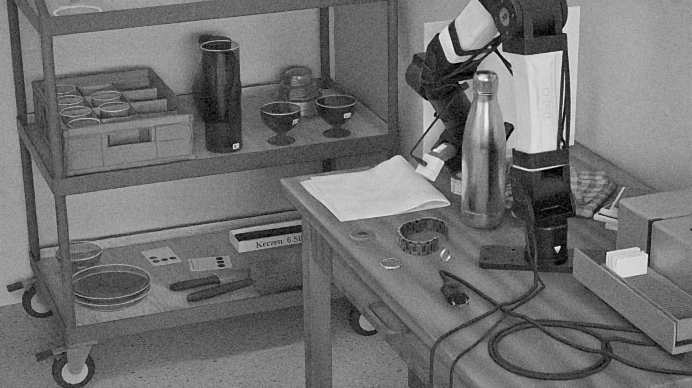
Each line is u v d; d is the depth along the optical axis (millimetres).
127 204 4068
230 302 3634
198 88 3771
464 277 2287
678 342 2016
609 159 2798
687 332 2020
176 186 4101
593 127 2838
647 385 1969
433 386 2228
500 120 2405
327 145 3585
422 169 2535
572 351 2060
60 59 3870
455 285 2221
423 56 2542
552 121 2265
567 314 2166
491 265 2310
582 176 2664
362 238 2418
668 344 2024
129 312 3643
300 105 3834
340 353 3761
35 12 3289
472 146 2408
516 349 2067
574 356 2046
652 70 2615
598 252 2342
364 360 3725
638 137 2690
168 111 3580
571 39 2734
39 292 3922
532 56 2230
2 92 3846
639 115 2677
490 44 2386
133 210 4080
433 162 2527
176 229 4062
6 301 4040
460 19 2387
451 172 2632
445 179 2671
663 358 2038
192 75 4010
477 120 2397
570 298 2214
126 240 4022
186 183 4108
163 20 3341
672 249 2114
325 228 2481
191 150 3529
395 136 3642
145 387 3611
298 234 4009
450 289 2208
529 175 2269
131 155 3480
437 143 2587
